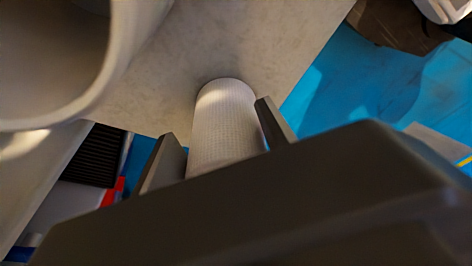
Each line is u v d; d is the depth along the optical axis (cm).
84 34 10.2
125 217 5.4
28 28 8.8
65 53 8.7
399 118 117.9
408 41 73.3
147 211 5.3
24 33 8.5
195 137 11.5
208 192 5.1
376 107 112.4
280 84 15.6
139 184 8.4
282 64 14.6
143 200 5.7
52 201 40.4
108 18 11.7
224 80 14.6
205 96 13.9
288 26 13.1
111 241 5.0
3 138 17.1
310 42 13.7
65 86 6.8
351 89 104.6
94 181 43.3
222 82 14.4
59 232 5.9
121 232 5.1
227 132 10.7
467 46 92.7
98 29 10.9
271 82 15.5
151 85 15.3
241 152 9.9
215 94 13.4
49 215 38.7
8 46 7.7
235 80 14.8
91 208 42.3
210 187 5.2
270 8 12.4
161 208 5.3
